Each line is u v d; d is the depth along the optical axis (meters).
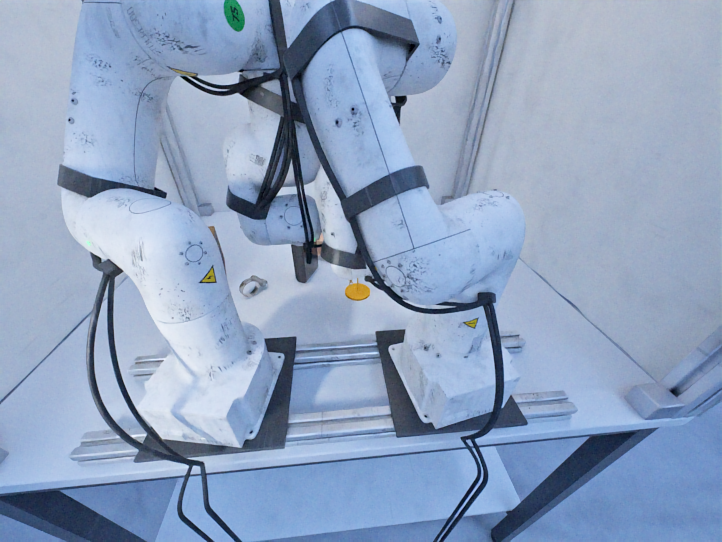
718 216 0.370
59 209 0.521
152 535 0.896
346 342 0.476
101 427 0.387
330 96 0.197
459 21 0.783
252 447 0.333
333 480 0.832
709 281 0.381
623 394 0.429
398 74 0.242
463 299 0.294
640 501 0.971
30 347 0.462
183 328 0.275
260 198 0.355
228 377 0.328
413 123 0.921
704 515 0.940
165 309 0.258
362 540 0.887
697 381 0.366
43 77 0.507
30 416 0.399
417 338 0.379
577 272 0.587
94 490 0.995
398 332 0.487
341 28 0.182
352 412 0.375
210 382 0.322
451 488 0.816
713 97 0.371
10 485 0.332
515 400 0.389
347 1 0.183
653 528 0.912
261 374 0.356
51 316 0.500
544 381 0.448
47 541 0.884
